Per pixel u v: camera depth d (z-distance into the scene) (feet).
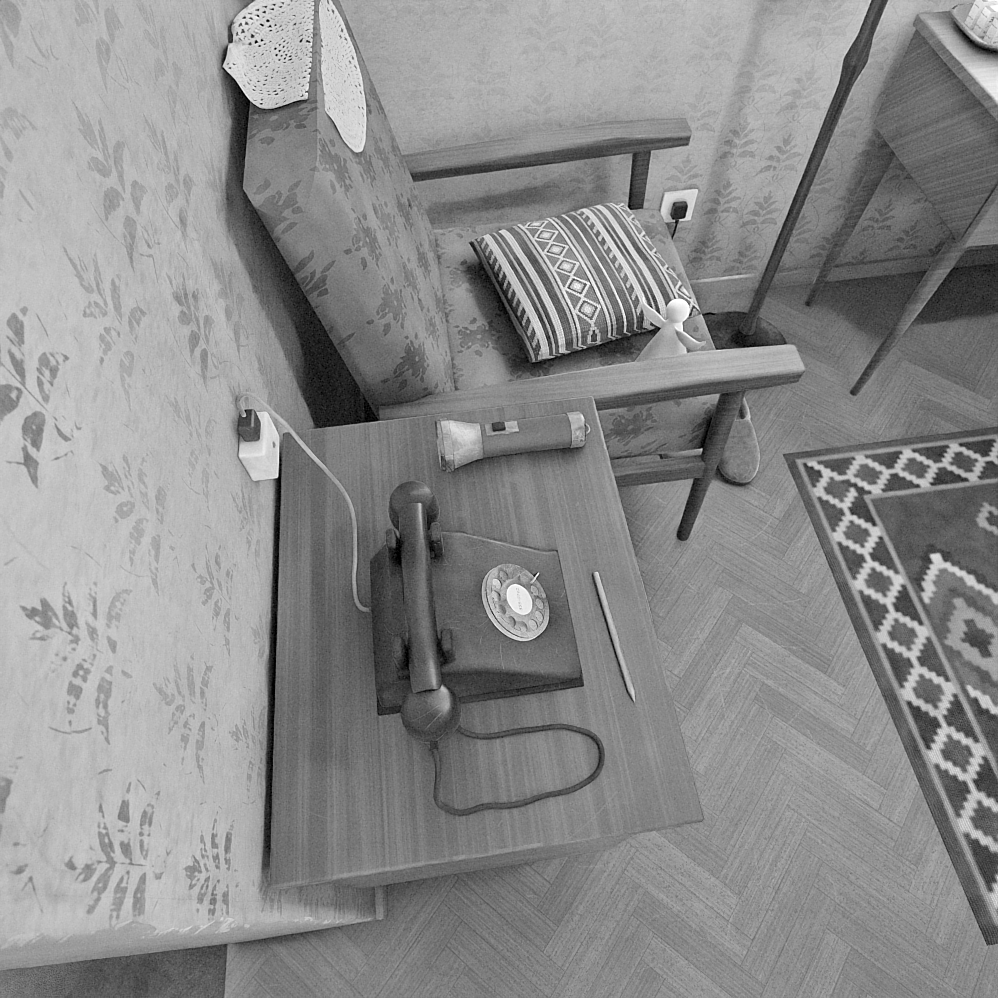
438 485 2.794
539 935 3.891
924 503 5.269
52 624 1.236
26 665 1.152
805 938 3.868
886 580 4.949
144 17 2.053
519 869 4.060
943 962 3.803
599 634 2.465
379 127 3.770
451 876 4.045
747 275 6.353
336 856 2.114
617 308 4.039
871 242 6.241
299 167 2.479
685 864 4.062
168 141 2.122
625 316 4.048
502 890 4.006
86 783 1.278
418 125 4.753
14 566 1.153
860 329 6.215
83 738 1.287
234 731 2.051
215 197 2.531
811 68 4.795
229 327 2.502
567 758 2.252
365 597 2.549
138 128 1.904
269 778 2.314
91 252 1.551
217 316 2.381
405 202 3.997
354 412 5.498
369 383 3.368
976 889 3.965
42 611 1.212
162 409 1.827
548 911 3.950
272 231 2.603
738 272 6.328
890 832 4.135
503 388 3.513
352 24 4.171
